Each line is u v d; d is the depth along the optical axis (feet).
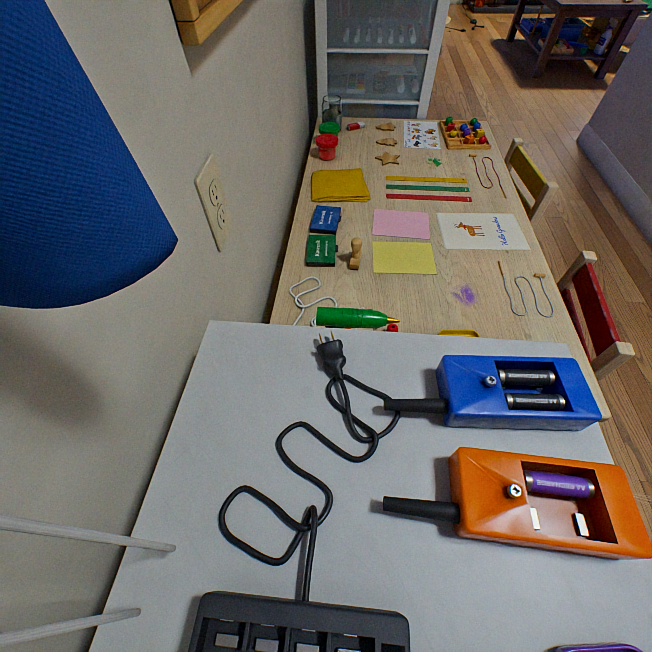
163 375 1.227
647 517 3.075
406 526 0.861
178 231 1.268
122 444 1.021
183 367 1.376
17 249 0.333
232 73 1.693
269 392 1.085
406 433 1.001
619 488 0.817
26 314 0.690
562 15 8.198
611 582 0.789
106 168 0.332
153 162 1.086
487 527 0.773
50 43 0.264
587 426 0.963
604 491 0.814
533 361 1.028
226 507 0.881
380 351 1.170
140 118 1.008
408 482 0.922
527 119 7.789
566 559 0.816
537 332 2.156
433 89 8.880
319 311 1.819
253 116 2.068
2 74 0.248
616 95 6.160
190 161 1.325
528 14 13.020
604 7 7.977
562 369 1.009
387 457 0.961
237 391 1.088
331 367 1.087
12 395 0.671
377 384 1.096
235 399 1.072
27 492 0.717
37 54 0.258
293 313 2.273
